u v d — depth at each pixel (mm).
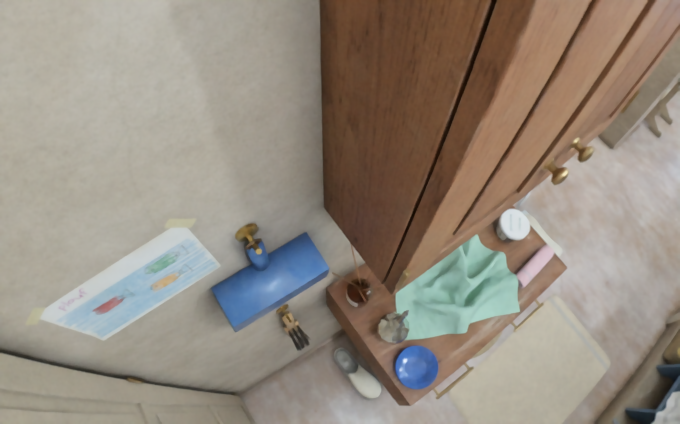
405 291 968
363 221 468
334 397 1589
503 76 178
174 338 647
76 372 483
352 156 396
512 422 1515
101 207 313
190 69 267
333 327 1543
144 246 394
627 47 294
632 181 2158
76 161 261
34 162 236
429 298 957
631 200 2088
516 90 202
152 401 684
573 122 393
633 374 1591
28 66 186
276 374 1631
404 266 428
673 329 1612
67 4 176
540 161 468
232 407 1303
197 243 456
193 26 241
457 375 1632
